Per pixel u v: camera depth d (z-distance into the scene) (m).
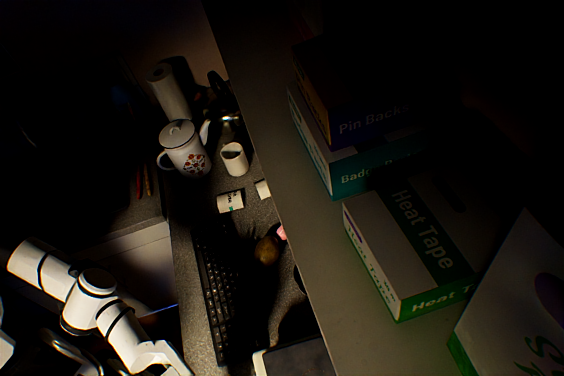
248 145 1.411
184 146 1.247
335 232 0.425
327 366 0.748
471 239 0.318
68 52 1.463
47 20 1.359
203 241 1.192
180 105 1.526
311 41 0.426
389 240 0.339
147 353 0.725
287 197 0.472
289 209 0.461
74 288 0.784
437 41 0.478
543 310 0.174
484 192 0.401
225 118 1.393
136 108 1.606
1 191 1.696
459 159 0.433
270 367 0.778
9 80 1.500
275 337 0.978
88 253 1.492
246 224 1.206
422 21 0.495
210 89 1.683
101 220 1.408
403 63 0.363
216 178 1.362
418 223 0.340
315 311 0.381
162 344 0.729
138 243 1.506
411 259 0.324
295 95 0.472
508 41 0.361
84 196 1.772
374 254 0.336
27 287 1.592
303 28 0.608
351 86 0.366
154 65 1.571
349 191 0.439
